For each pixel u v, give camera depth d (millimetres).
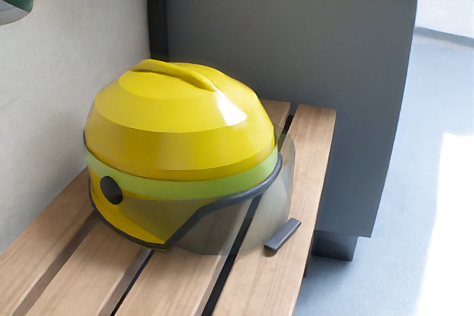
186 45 830
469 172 1395
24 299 375
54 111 533
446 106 1918
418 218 1176
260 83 832
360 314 883
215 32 798
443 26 2797
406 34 694
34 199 516
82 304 374
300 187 553
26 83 464
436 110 1868
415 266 1006
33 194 513
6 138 446
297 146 646
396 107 776
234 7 760
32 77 473
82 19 550
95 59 607
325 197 935
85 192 535
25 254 427
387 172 858
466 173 1389
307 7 722
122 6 648
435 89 2117
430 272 984
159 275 415
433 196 1270
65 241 452
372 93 776
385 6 678
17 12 282
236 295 395
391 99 770
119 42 666
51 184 551
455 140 1608
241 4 753
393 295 926
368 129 818
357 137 835
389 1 671
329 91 800
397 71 737
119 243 454
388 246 1076
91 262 426
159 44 763
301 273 422
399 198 1263
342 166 881
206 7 774
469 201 1243
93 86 617
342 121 826
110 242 455
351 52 745
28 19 440
